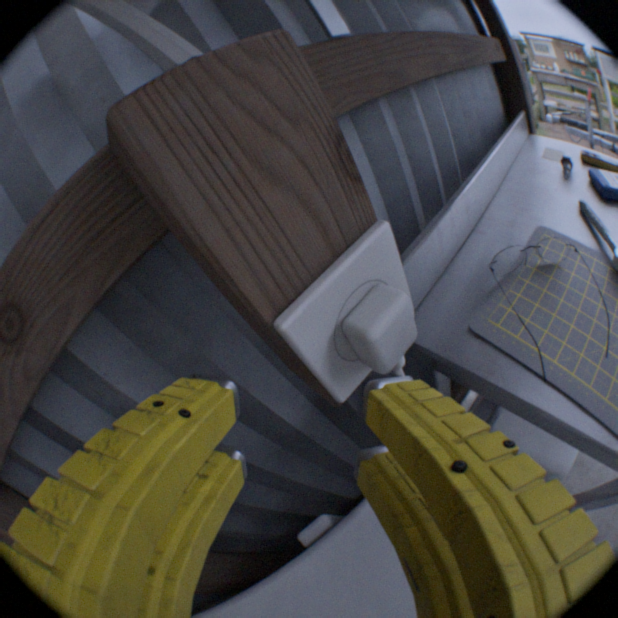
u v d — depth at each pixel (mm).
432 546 51
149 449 51
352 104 189
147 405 68
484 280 297
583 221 262
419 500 70
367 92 192
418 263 288
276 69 89
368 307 145
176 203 91
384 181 317
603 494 151
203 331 239
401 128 306
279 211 119
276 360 313
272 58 85
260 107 94
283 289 135
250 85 87
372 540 213
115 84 112
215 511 69
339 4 179
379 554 199
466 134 386
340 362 164
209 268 128
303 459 426
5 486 106
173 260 210
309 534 260
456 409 71
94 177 109
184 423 65
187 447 59
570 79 1336
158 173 82
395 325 141
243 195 106
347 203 140
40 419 150
